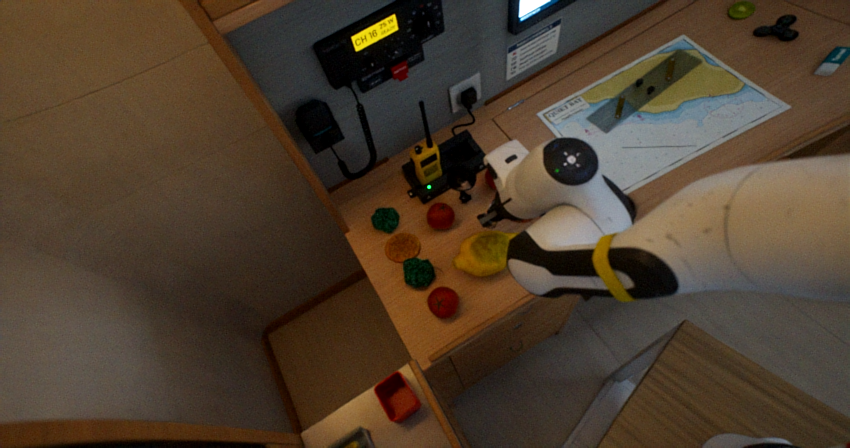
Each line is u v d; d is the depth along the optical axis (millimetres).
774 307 1619
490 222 831
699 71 1123
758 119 1042
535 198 634
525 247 595
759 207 361
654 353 1087
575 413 1549
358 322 1797
